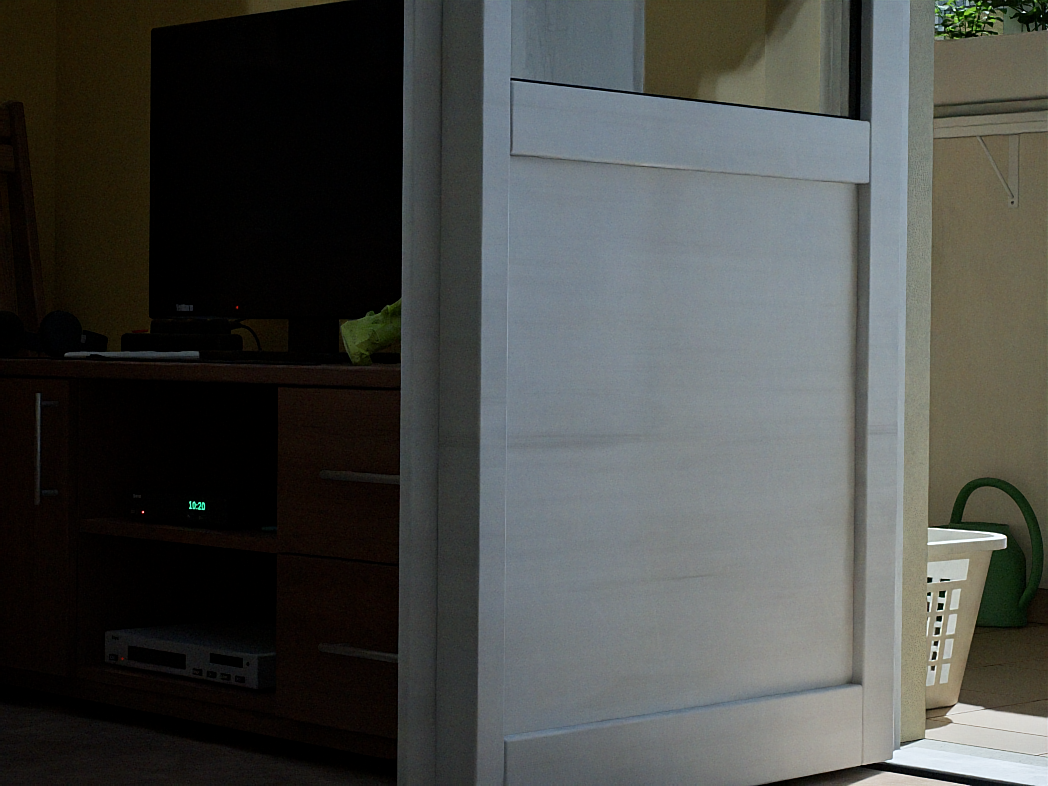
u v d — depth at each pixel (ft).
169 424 12.219
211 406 12.392
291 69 11.765
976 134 15.936
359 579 10.278
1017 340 16.503
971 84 16.086
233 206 12.097
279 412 10.654
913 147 11.418
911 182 11.413
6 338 12.851
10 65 14.422
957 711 12.429
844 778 10.486
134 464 12.082
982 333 16.706
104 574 11.976
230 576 12.496
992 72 15.958
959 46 16.115
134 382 12.072
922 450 11.512
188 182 12.360
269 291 11.897
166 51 12.486
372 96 11.341
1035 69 15.722
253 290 11.987
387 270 11.273
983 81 16.016
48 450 11.942
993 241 16.637
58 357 11.955
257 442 12.595
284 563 10.636
